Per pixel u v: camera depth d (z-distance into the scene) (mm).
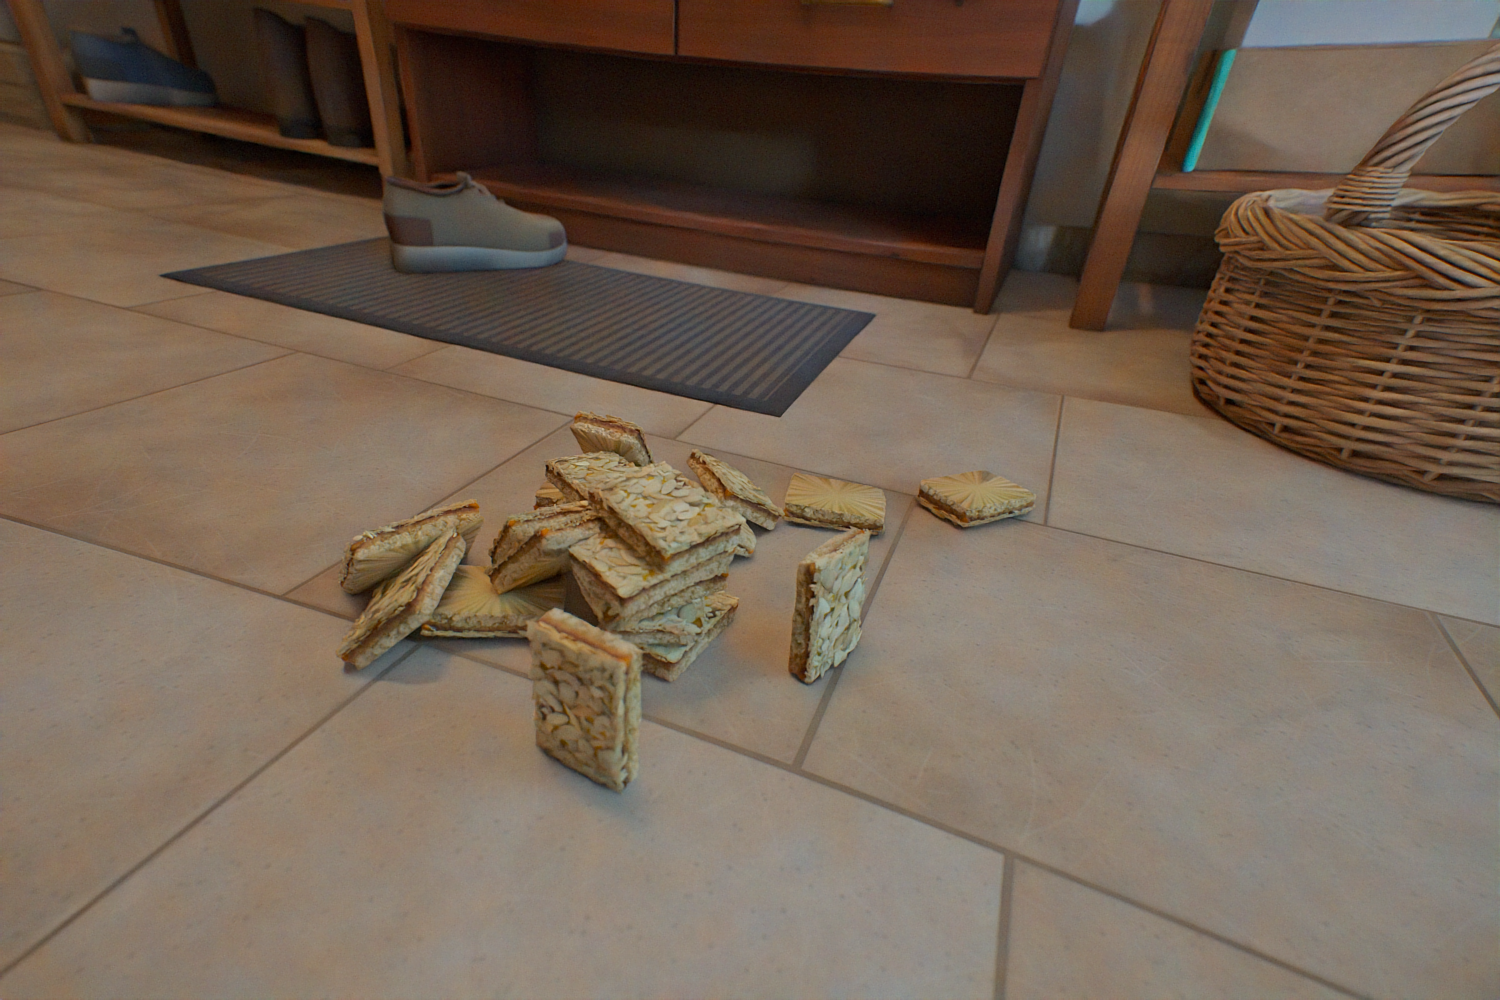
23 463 635
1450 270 675
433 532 498
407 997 310
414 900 341
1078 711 464
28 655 459
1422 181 1007
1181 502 705
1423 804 431
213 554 546
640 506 443
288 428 718
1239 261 849
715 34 1186
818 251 1299
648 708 441
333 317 995
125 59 1784
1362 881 387
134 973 317
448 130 1513
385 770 397
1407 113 723
